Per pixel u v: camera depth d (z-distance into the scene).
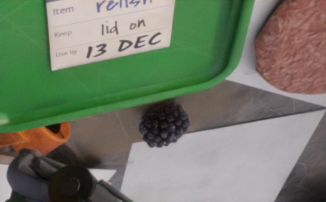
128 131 0.443
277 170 0.545
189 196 0.535
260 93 0.455
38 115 0.299
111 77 0.296
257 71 0.422
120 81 0.300
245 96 0.453
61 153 0.439
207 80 0.314
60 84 0.290
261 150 0.514
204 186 0.529
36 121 0.298
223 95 0.443
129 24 0.273
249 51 0.415
